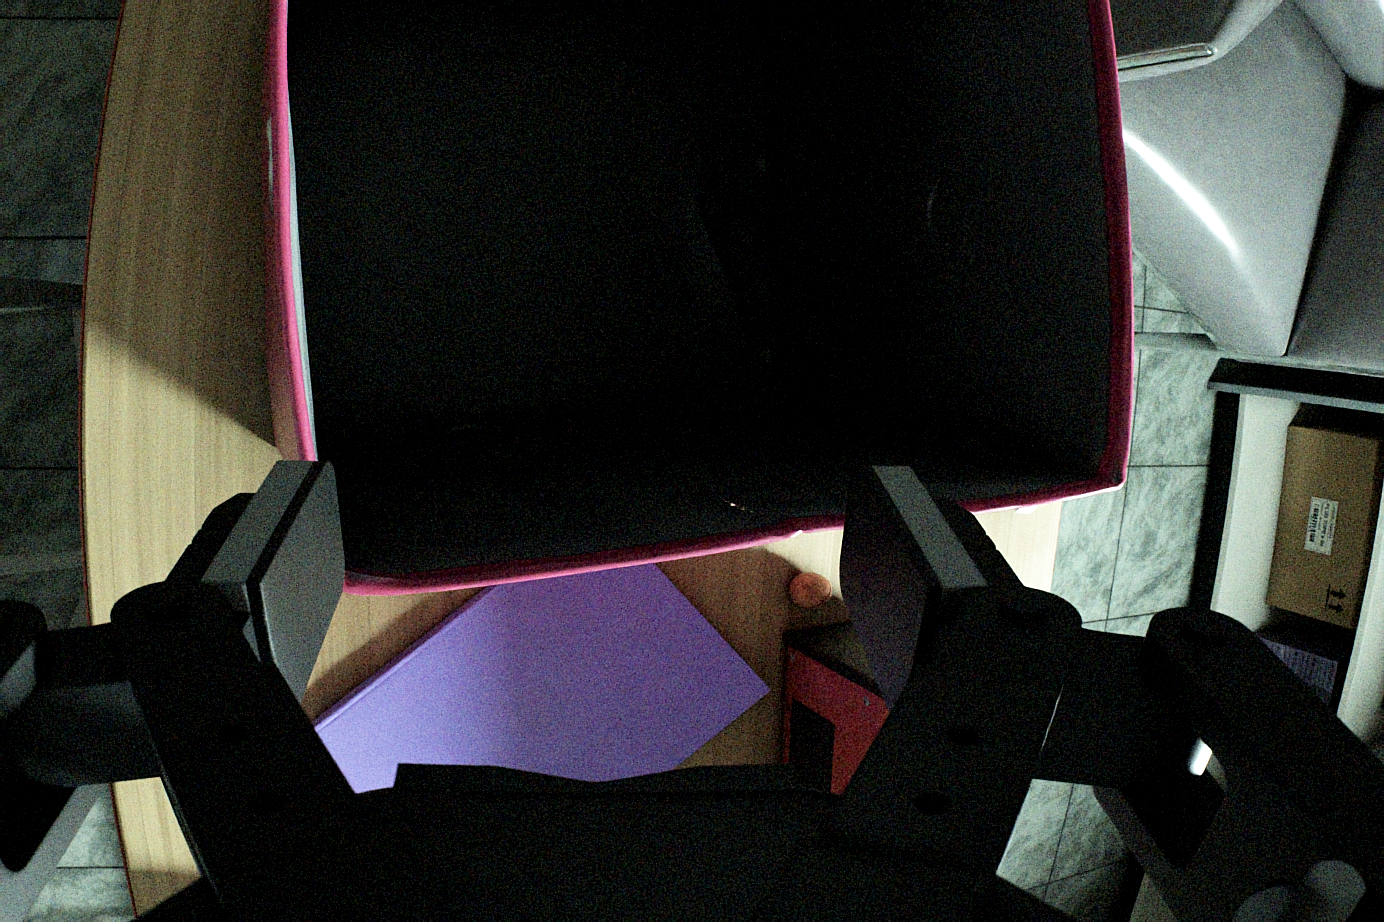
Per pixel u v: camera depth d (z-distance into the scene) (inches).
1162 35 42.16
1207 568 82.41
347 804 2.70
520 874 2.79
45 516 50.43
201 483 20.51
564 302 22.44
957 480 15.45
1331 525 75.74
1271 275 56.90
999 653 3.91
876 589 5.28
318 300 20.37
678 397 23.70
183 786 2.68
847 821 2.76
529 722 23.60
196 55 19.01
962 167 17.53
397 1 19.97
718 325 23.84
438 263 21.29
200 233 19.74
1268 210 54.87
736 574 25.49
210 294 20.02
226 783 2.72
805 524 13.21
